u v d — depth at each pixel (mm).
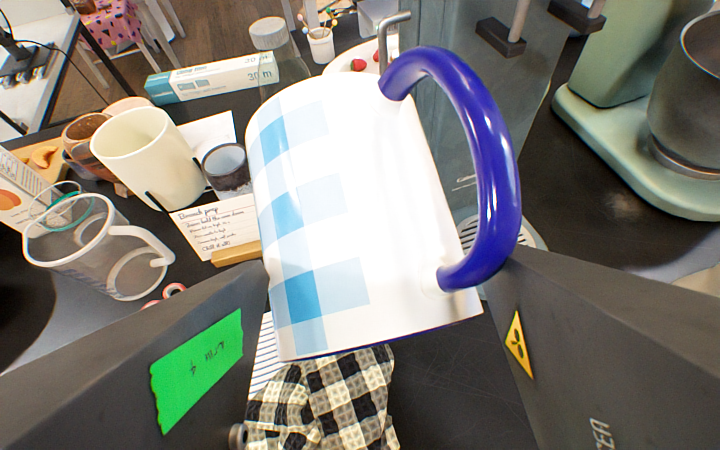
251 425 377
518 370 83
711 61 482
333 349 96
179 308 72
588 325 52
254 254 515
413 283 99
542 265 72
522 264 75
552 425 68
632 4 462
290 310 107
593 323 51
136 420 52
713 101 377
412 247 103
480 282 88
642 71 518
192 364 67
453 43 279
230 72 766
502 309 90
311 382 362
